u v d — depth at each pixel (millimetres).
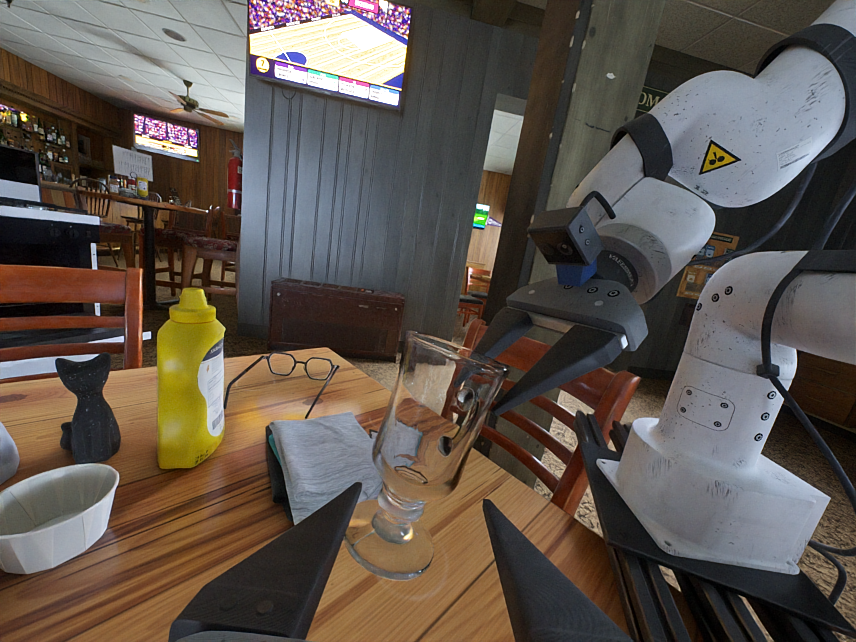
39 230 1525
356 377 630
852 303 197
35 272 747
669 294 3338
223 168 7818
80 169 7196
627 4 921
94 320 809
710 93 257
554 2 1063
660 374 3554
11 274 721
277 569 108
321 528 134
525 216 1080
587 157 1009
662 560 280
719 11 2331
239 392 507
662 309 3369
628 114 995
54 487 266
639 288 273
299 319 2586
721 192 276
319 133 2551
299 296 2539
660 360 3519
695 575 272
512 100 2742
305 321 2622
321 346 2662
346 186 2670
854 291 197
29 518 254
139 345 847
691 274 3285
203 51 4113
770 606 258
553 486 673
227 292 2969
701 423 303
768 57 282
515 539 143
